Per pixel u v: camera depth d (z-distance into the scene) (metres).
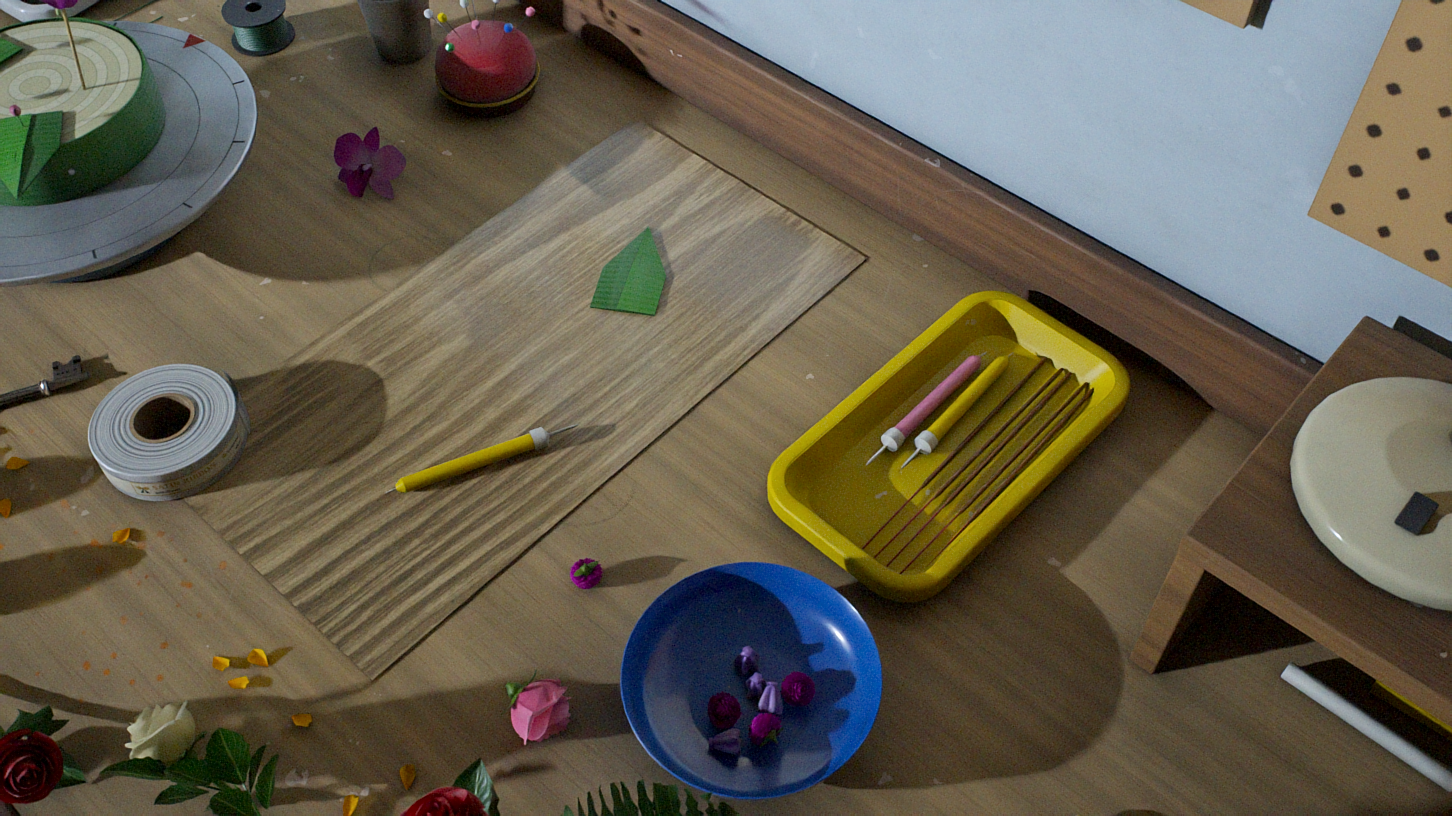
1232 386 0.863
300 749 0.744
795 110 0.998
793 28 0.970
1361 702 0.757
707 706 0.748
